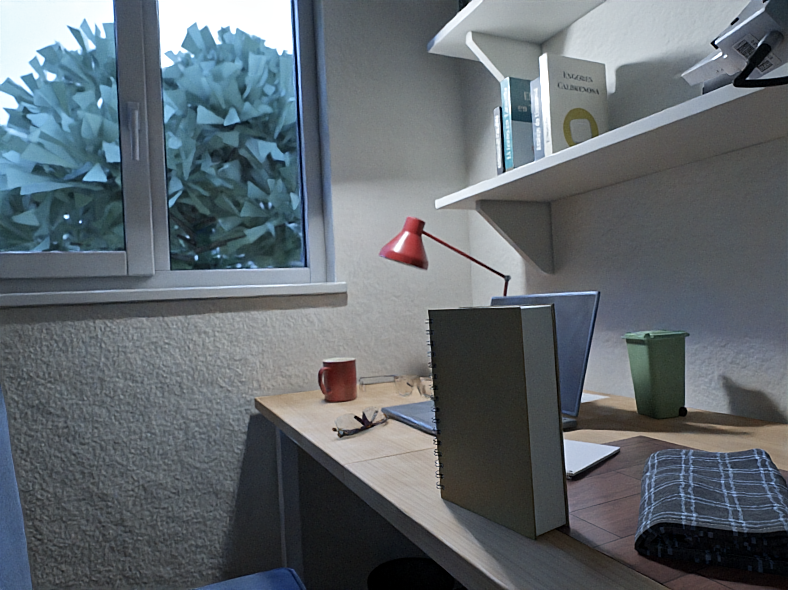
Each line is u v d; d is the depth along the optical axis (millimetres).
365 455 806
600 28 1186
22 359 1194
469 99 1662
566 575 434
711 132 808
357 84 1553
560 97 1087
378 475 710
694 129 788
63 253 1278
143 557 1282
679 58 1017
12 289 1252
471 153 1665
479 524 540
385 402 1225
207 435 1351
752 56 363
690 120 744
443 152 1667
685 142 857
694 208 1003
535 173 1020
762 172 891
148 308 1304
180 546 1317
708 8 962
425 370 1617
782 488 514
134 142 1305
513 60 1316
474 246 1672
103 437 1255
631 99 1120
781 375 877
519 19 1227
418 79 1638
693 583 411
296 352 1453
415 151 1626
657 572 430
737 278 936
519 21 1236
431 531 531
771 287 886
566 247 1310
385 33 1596
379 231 1568
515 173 1066
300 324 1460
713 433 827
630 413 989
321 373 1234
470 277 1695
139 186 1352
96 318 1257
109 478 1258
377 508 654
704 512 464
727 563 432
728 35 391
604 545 480
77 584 1224
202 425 1347
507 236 1294
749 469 561
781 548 415
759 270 902
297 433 996
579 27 1241
